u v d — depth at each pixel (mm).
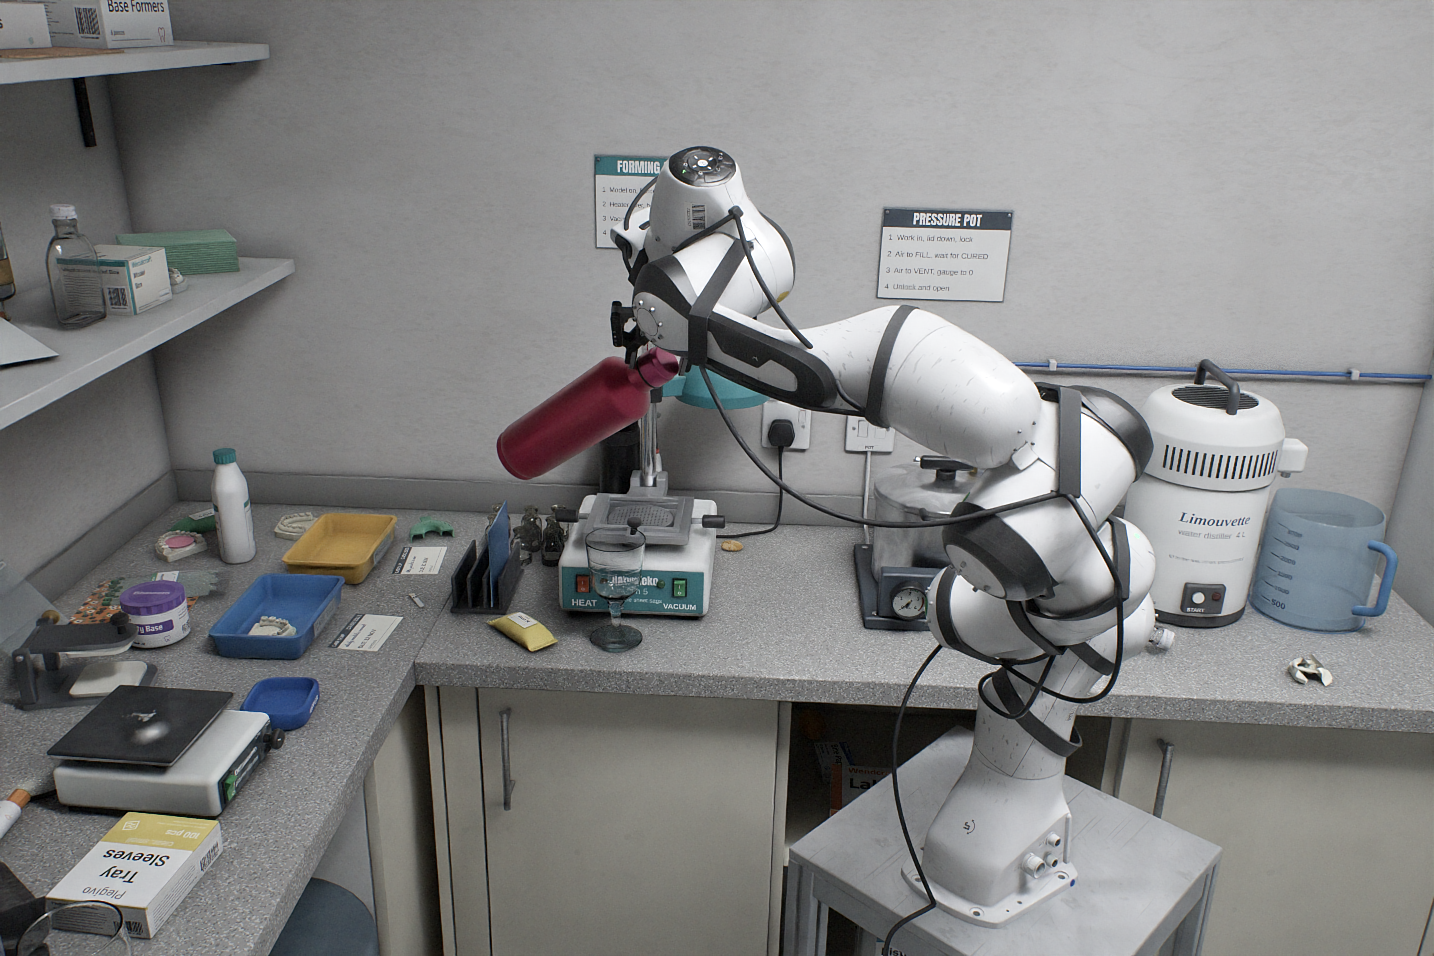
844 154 1956
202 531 2091
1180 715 1685
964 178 1961
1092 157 1940
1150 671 1735
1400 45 1861
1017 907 1398
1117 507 2150
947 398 1034
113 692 1464
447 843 1877
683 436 2150
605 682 1709
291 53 1939
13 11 1440
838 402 1113
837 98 1924
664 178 1218
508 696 1772
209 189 2026
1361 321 2019
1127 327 2040
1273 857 1813
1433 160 1921
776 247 1221
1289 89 1891
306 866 1333
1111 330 2043
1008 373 1034
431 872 2015
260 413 2172
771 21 1887
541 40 1913
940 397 1038
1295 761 1750
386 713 1597
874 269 2023
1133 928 1385
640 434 2153
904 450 2141
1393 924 1847
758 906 1894
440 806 1851
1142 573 1098
